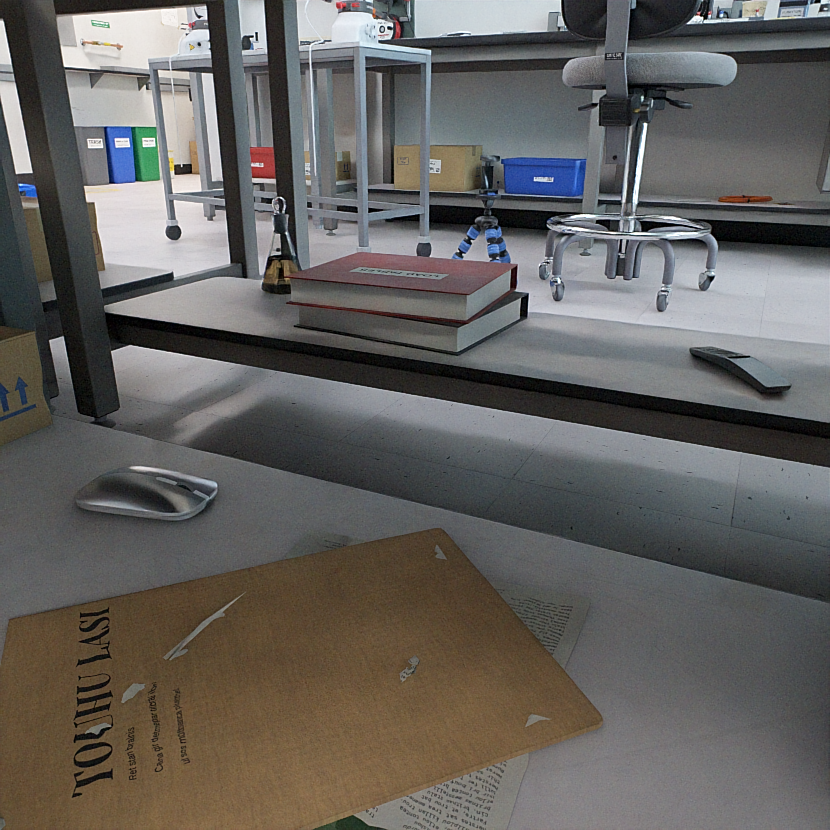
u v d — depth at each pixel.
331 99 3.207
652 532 0.935
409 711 0.379
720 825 0.324
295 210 1.610
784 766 0.354
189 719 0.374
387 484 1.055
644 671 0.414
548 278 2.486
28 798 0.330
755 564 0.868
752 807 0.332
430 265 1.145
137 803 0.328
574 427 1.259
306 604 0.463
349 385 1.456
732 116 3.133
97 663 0.413
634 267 2.275
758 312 2.043
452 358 0.967
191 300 1.275
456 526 0.562
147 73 6.570
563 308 2.079
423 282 1.021
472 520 0.570
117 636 0.434
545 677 0.403
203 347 1.153
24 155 5.837
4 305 1.065
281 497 0.604
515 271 1.166
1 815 0.321
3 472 0.645
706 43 2.499
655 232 2.014
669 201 2.988
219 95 1.594
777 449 0.817
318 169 3.513
